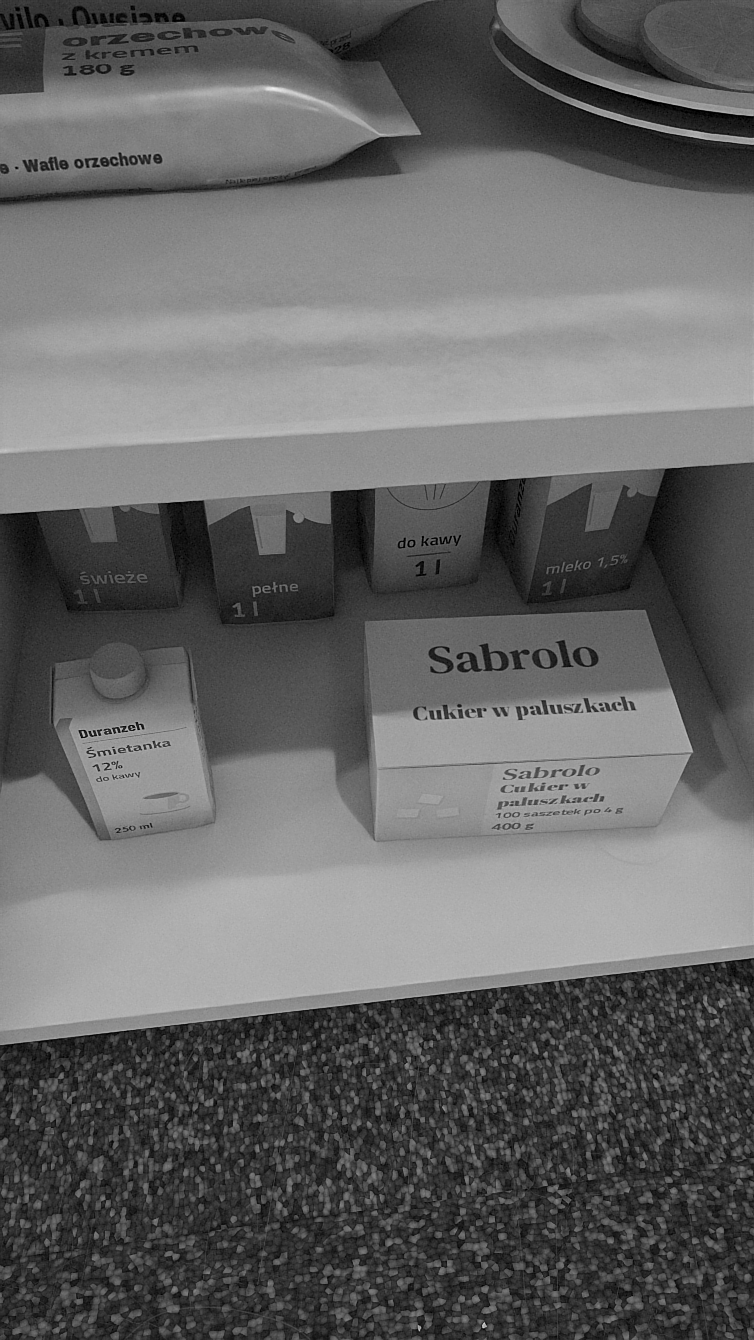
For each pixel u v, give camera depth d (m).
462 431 0.220
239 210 0.281
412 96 0.335
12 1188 0.491
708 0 0.357
